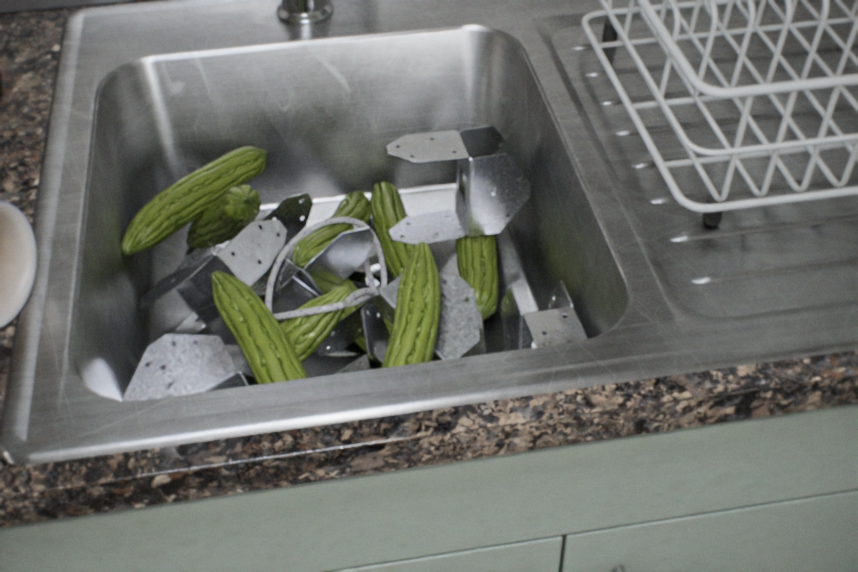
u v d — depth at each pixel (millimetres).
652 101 908
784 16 957
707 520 815
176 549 728
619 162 846
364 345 904
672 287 740
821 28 843
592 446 728
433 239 981
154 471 627
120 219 917
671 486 776
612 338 697
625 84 927
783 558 873
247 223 895
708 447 752
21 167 847
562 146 861
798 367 679
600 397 663
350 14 1011
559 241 889
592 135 866
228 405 660
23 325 712
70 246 772
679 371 676
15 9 1026
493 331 945
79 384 675
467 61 1012
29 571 717
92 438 641
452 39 997
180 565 741
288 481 651
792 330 699
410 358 799
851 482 813
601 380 670
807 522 842
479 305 929
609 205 797
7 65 958
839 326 701
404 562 786
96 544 710
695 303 728
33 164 849
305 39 979
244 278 900
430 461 661
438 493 735
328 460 644
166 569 742
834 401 689
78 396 668
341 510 730
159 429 645
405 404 657
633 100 907
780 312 715
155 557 730
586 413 655
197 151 1025
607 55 962
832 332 696
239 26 998
